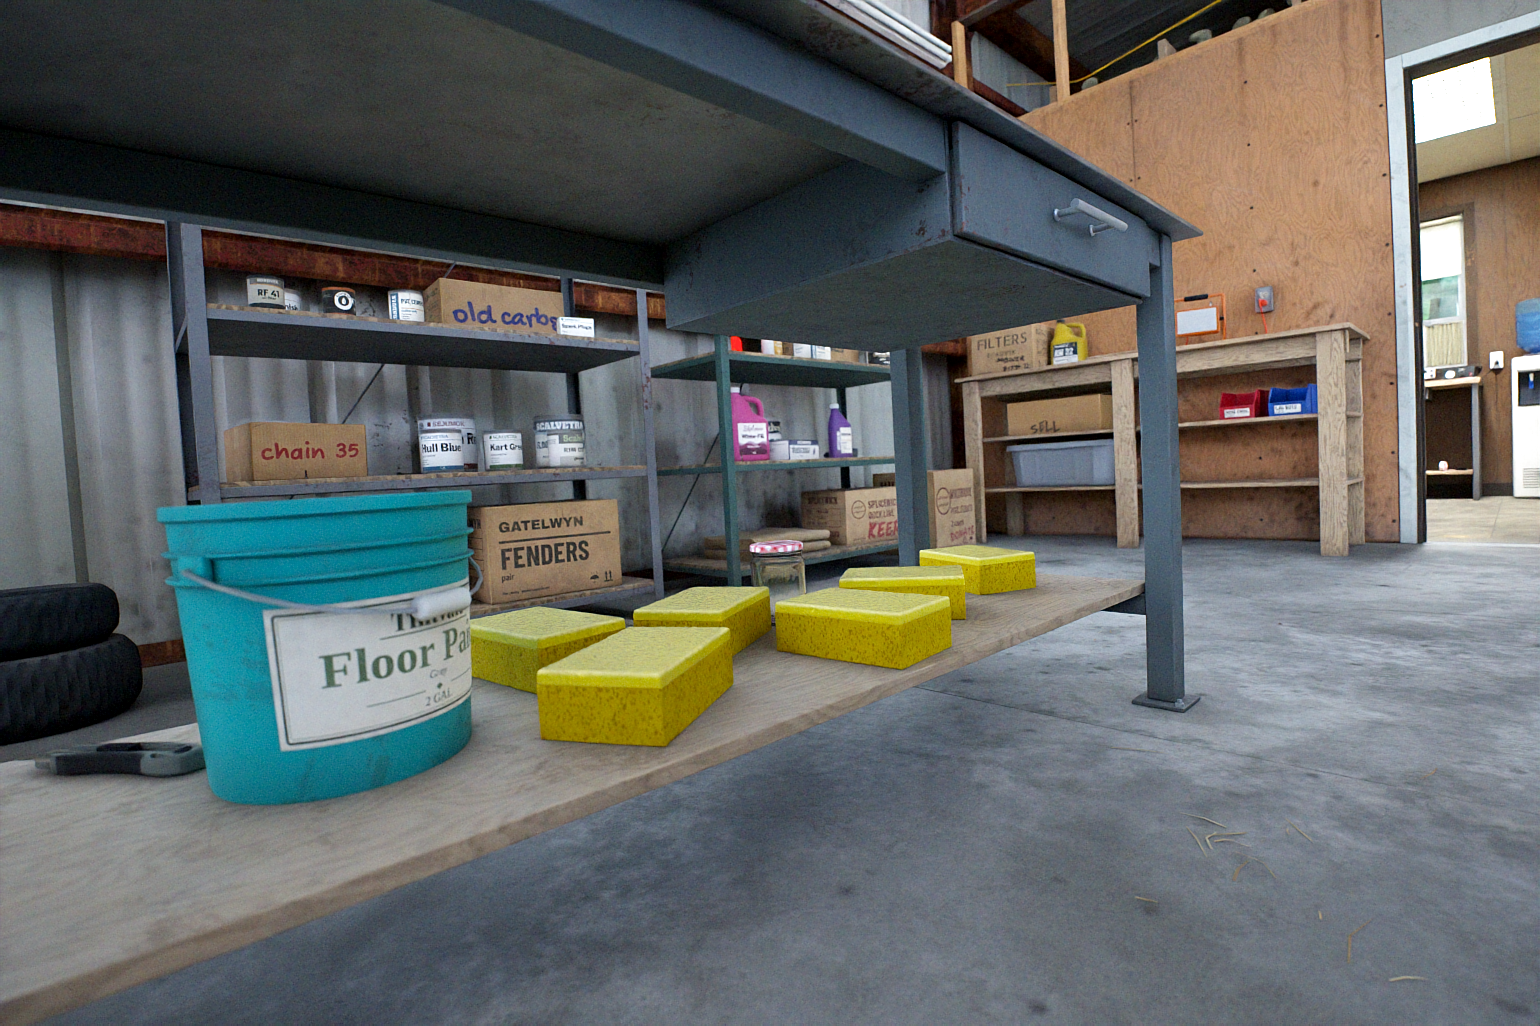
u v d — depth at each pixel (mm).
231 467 1784
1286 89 3261
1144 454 1281
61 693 1416
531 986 648
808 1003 611
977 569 1282
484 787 569
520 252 1030
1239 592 2256
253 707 542
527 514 2135
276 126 717
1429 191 5311
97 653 1495
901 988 623
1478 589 2073
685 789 1056
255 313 1634
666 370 2820
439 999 635
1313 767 998
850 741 1210
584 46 522
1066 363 3589
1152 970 623
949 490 3631
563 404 2944
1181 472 3729
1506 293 5046
